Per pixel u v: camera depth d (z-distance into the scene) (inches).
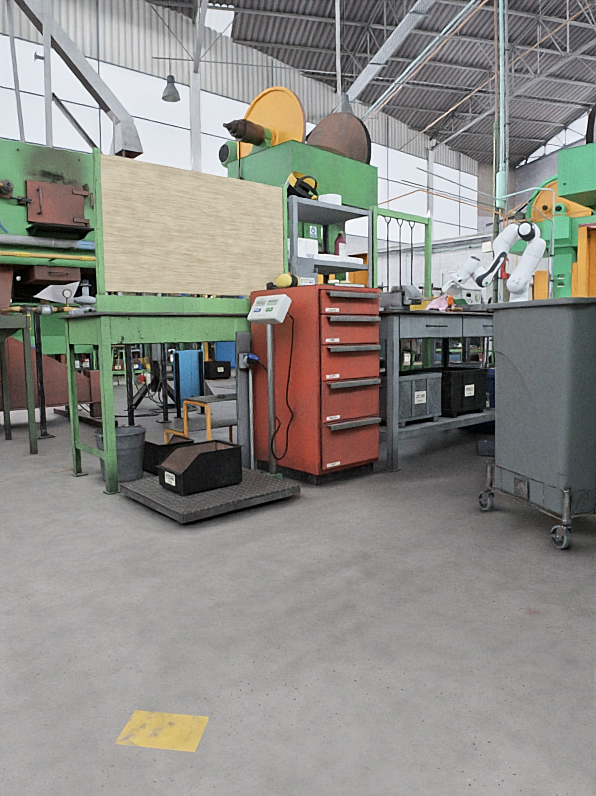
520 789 35.52
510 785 35.91
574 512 76.67
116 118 203.15
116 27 517.70
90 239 182.23
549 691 45.70
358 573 70.25
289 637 55.45
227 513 94.78
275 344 116.78
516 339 83.09
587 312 72.74
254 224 124.55
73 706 44.75
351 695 46.12
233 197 120.40
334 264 140.84
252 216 124.03
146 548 79.38
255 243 125.13
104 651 53.01
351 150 279.39
